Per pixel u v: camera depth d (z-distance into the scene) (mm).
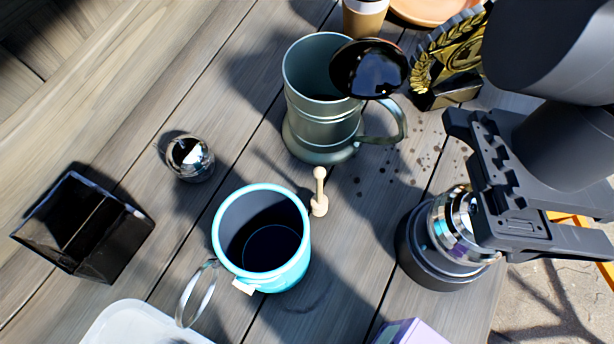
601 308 1186
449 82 461
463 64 428
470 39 390
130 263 414
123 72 452
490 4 362
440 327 381
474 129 251
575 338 1152
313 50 405
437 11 547
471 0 552
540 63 152
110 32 410
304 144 440
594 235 253
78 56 395
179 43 525
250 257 411
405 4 555
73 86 395
